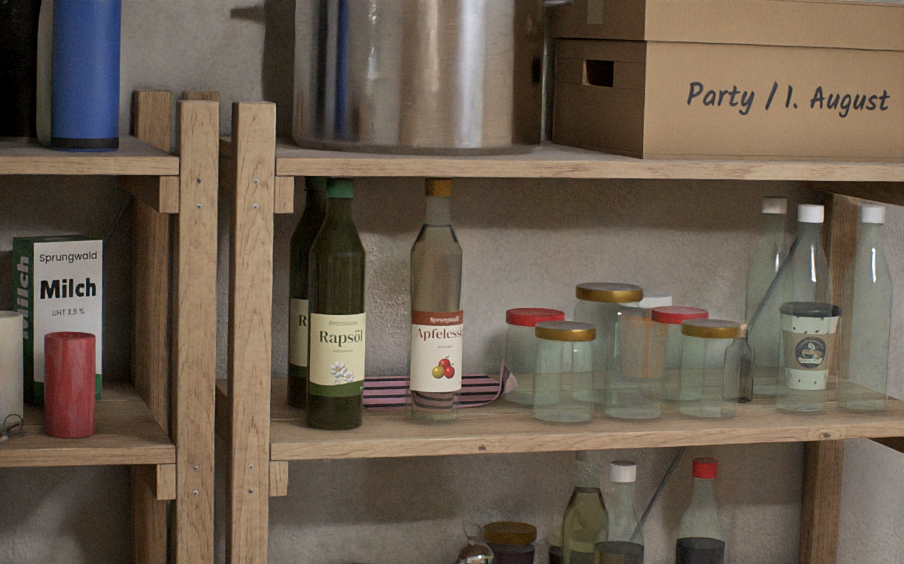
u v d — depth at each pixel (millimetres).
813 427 2320
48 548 2495
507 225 2609
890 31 2334
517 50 2231
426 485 2620
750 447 2751
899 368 2804
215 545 2552
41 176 2436
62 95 2099
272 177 2099
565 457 2678
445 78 2186
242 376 2117
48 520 2491
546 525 2678
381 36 2183
